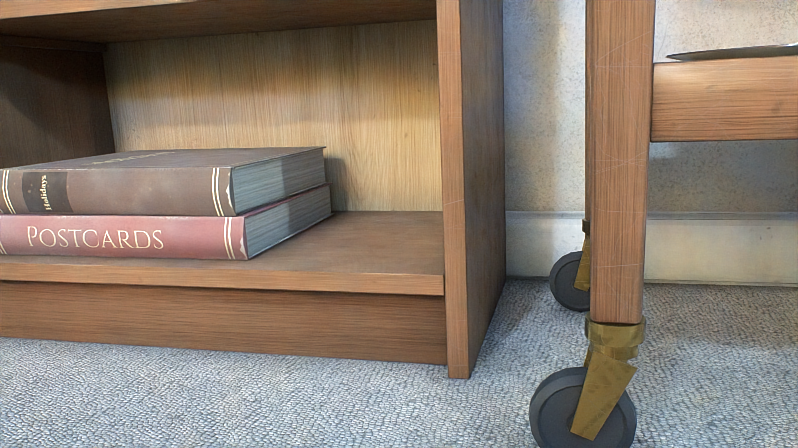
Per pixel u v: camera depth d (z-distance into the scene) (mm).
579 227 774
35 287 657
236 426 474
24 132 753
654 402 482
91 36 774
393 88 787
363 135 809
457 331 526
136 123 886
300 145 833
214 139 861
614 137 346
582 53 747
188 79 853
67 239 635
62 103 808
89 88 852
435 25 760
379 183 817
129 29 720
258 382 546
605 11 334
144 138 887
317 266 563
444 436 447
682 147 741
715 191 742
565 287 676
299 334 592
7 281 664
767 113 334
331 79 804
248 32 807
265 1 560
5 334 679
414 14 699
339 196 834
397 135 798
